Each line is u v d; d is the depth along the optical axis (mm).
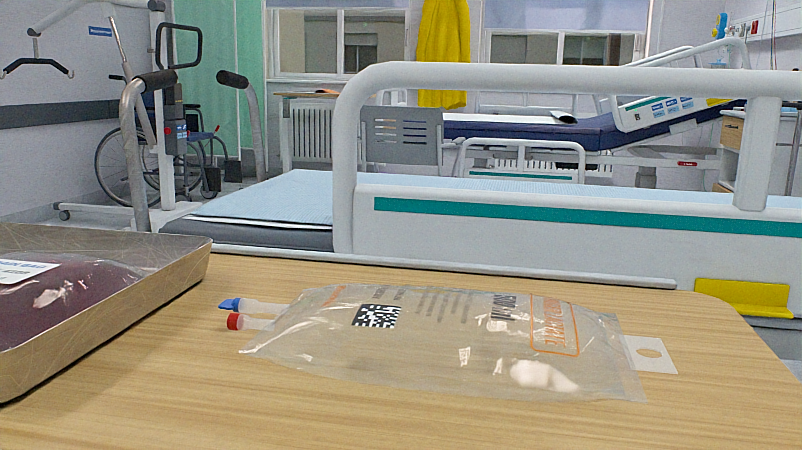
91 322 388
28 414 329
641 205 874
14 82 3891
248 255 621
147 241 561
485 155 3756
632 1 5248
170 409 338
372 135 3188
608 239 887
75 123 4450
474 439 317
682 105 3403
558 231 897
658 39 5214
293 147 5954
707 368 402
